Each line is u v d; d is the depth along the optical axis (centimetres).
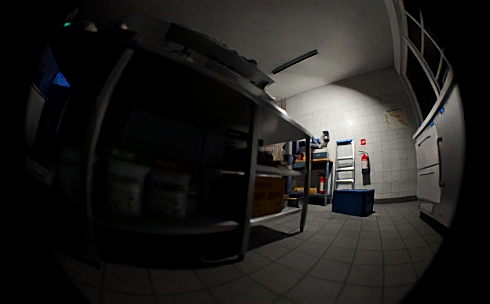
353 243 57.6
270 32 187.9
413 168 106.1
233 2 132.4
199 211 73.9
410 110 118.2
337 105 265.8
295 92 359.3
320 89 307.7
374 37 112.5
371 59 163.5
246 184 64.6
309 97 332.0
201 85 60.5
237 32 195.1
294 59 243.1
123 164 40.8
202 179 109.6
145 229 34.7
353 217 116.2
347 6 87.5
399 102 140.6
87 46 18.4
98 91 53.7
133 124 83.0
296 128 101.3
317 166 278.5
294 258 56.2
